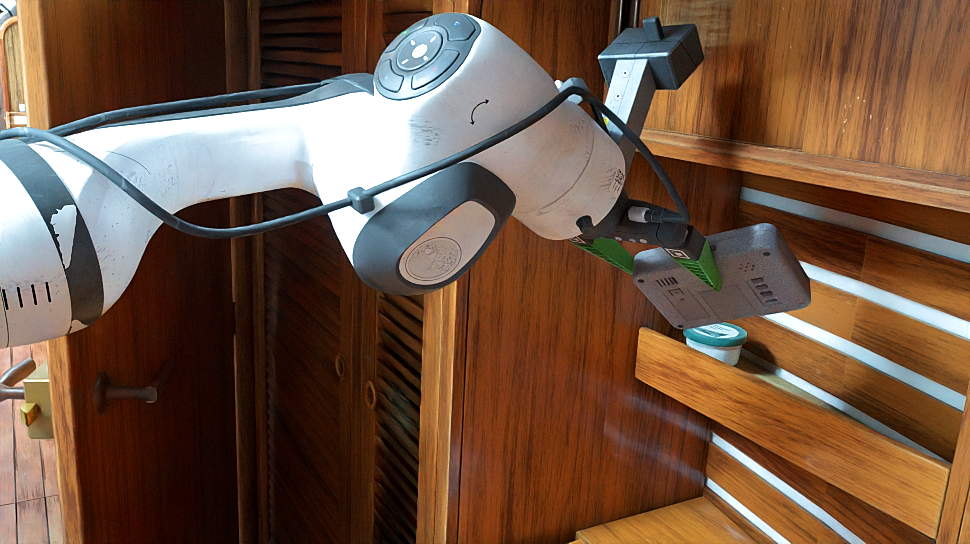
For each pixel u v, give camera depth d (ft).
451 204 1.667
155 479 3.336
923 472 2.223
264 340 5.095
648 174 3.067
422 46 1.633
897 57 1.856
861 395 2.773
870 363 2.756
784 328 3.117
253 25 4.731
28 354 11.630
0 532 7.452
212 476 4.558
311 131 1.926
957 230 2.390
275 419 5.069
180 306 3.730
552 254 2.944
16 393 2.587
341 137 1.861
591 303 3.084
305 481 4.618
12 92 14.050
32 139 1.653
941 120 1.780
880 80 1.896
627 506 3.437
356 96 1.940
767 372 3.188
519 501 3.147
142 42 3.053
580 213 1.890
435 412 3.004
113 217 1.516
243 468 5.528
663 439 3.444
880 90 1.898
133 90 2.949
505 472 3.080
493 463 3.043
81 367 2.460
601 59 2.192
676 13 2.521
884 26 1.877
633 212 2.031
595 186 1.864
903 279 2.586
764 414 2.692
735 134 2.356
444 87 1.562
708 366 2.897
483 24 1.635
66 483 2.459
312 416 4.362
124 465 2.909
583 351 3.121
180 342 3.740
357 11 3.346
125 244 1.555
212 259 4.465
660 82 2.122
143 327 3.126
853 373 2.806
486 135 1.648
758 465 3.321
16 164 1.443
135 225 1.595
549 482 3.197
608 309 3.131
